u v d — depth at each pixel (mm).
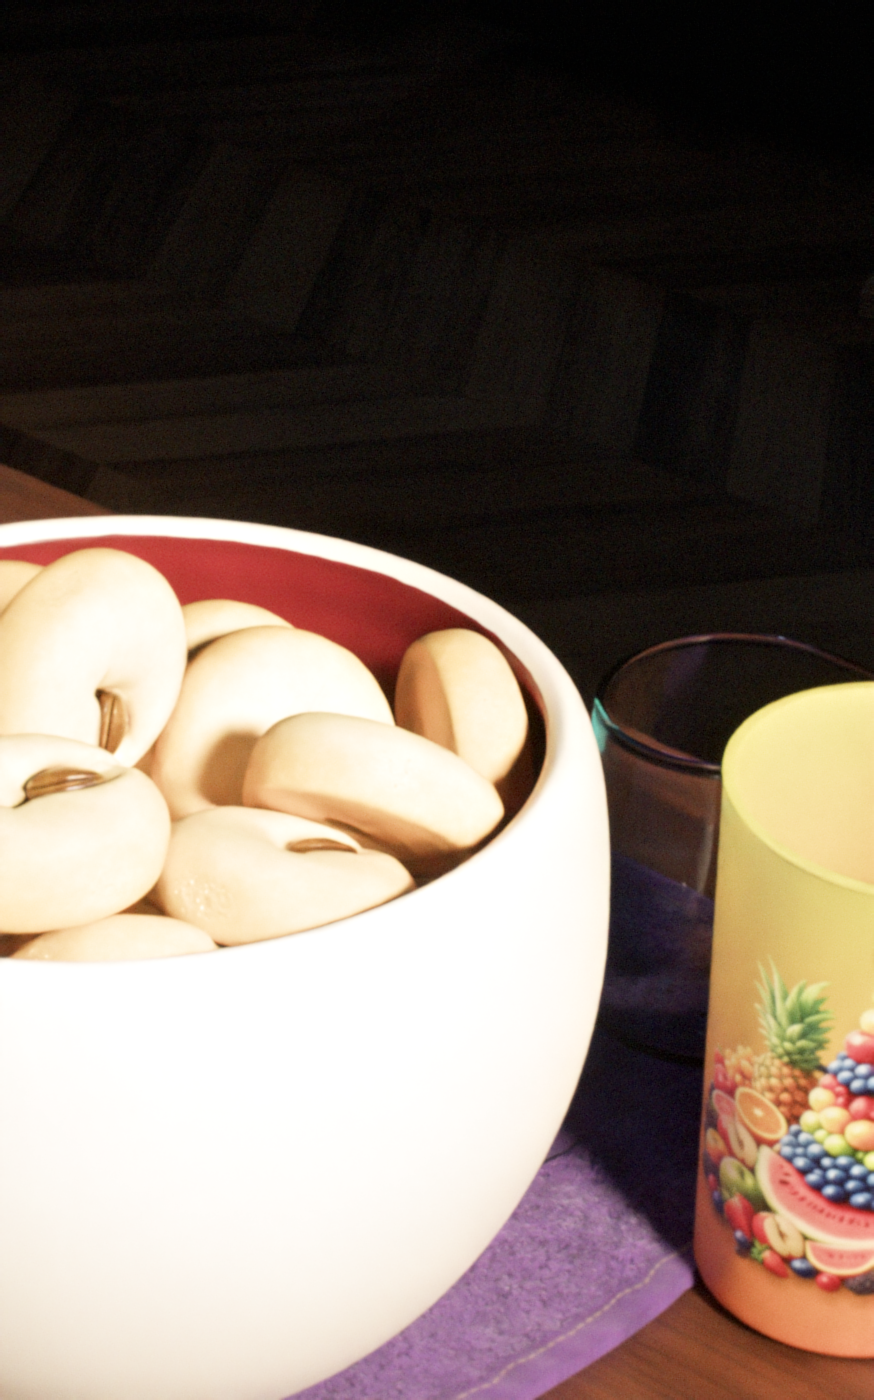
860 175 3617
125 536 822
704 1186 813
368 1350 747
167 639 730
